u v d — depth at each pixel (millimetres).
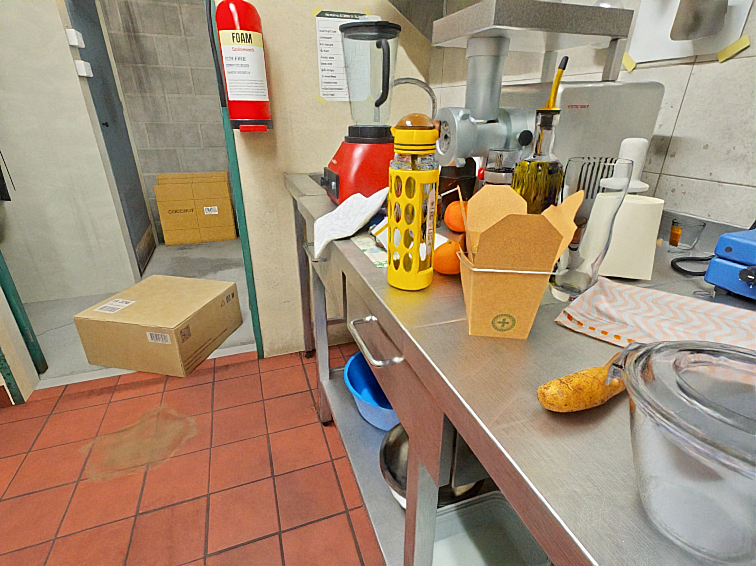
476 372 418
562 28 635
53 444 1485
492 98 714
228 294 2112
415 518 624
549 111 512
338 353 2011
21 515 1236
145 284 2147
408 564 690
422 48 1663
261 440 1491
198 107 3317
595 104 702
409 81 1434
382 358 643
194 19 3096
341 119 1665
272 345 1966
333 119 1655
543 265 416
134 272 2703
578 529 266
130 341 1809
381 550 909
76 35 2156
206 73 3247
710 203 768
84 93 2262
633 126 747
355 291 751
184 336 1798
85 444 1482
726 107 727
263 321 1901
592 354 449
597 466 311
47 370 1893
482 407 370
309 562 1099
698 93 765
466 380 406
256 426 1555
